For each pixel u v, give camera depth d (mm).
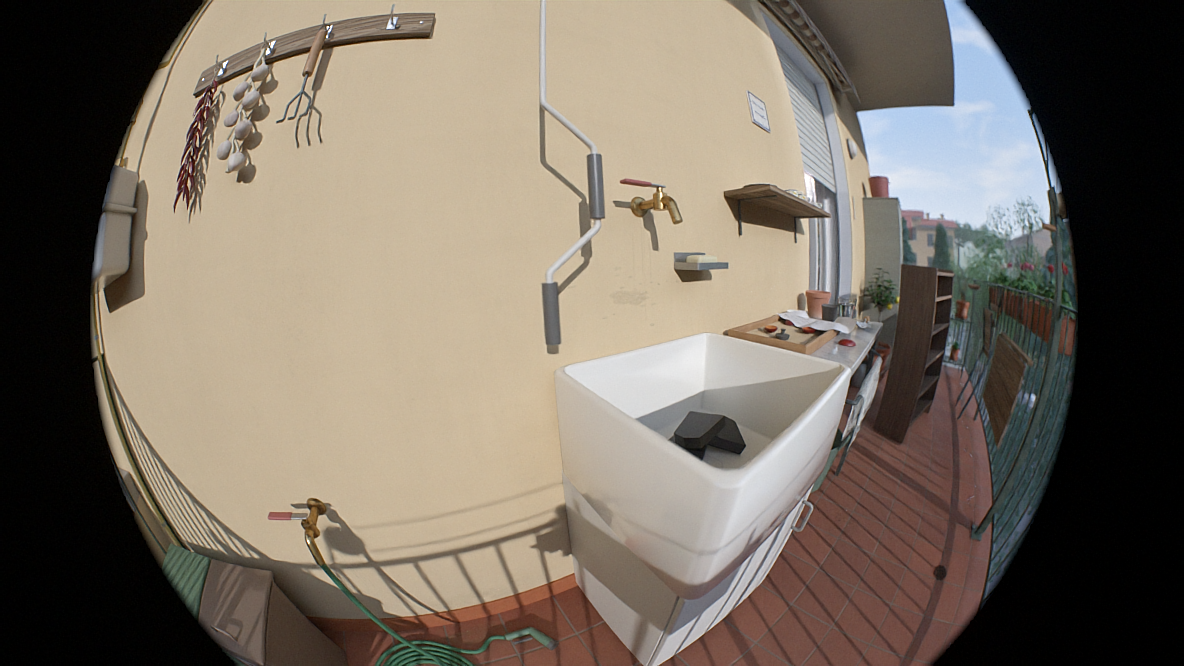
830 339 770
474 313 539
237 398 299
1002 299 587
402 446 494
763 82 937
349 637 348
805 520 506
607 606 568
